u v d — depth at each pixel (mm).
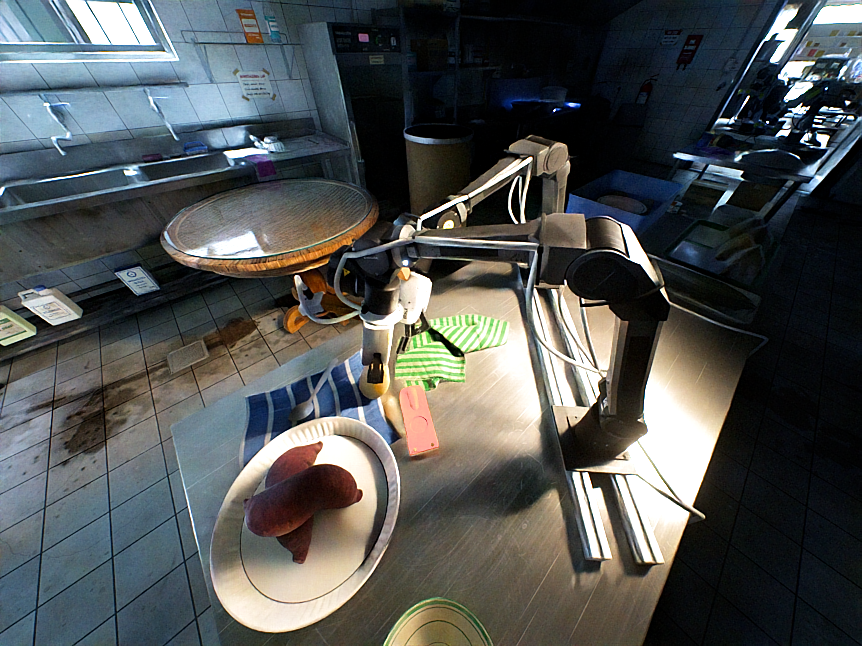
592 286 282
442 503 487
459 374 677
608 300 286
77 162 1665
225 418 594
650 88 4277
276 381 661
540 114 3579
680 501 486
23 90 1456
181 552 1062
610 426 429
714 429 586
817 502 1198
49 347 1770
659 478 519
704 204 2976
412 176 2352
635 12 4112
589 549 423
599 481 514
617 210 1072
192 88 1854
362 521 465
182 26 1700
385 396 635
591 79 4724
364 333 453
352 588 388
